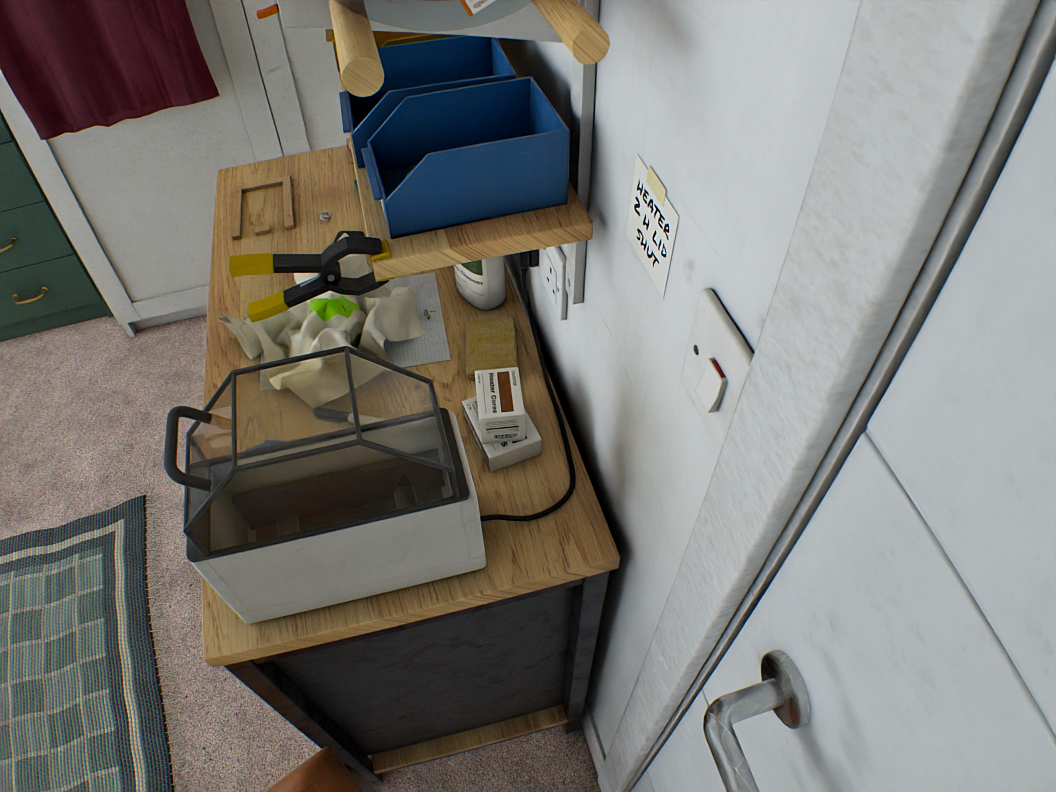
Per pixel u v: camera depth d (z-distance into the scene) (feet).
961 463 0.815
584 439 2.811
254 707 4.524
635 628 2.650
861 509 1.052
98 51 4.506
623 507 2.445
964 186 0.708
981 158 0.675
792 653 1.383
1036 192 0.624
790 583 1.337
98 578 5.100
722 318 1.332
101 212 5.666
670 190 1.480
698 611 1.711
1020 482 0.724
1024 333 0.680
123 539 5.326
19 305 6.453
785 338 1.051
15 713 4.383
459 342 3.074
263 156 5.743
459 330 3.121
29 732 4.305
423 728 3.799
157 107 4.954
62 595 4.996
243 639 2.220
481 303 3.157
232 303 3.256
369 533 1.995
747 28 1.041
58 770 4.158
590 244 2.144
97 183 5.461
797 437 1.078
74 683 4.559
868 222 0.800
